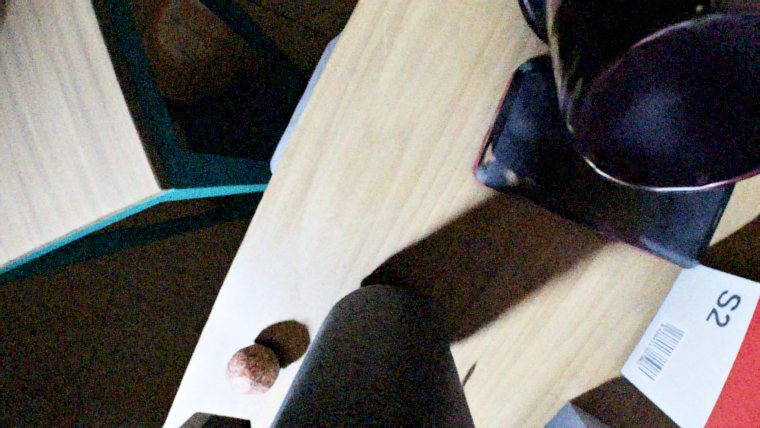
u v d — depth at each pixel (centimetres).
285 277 19.6
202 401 21.5
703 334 14.9
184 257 114.7
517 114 16.4
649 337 18.1
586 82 7.0
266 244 19.4
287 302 19.9
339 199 18.7
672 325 16.9
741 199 16.9
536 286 18.6
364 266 19.2
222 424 7.3
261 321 20.2
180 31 102.2
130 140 22.5
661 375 16.2
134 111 22.6
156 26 102.4
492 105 17.3
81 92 22.2
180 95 105.7
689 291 16.8
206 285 115.7
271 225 19.2
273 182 18.8
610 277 18.2
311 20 99.2
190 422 7.2
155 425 128.3
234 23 58.7
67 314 122.9
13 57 22.2
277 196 18.9
